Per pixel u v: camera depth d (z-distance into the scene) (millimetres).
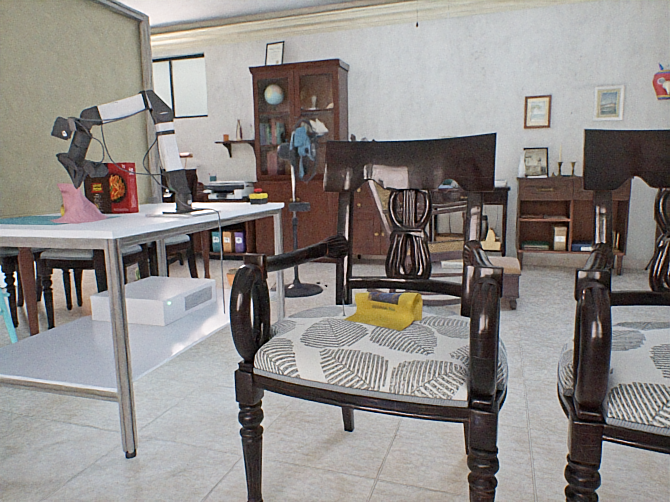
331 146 1530
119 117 1699
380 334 1169
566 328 2703
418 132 4673
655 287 1293
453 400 997
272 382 1161
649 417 886
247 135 5249
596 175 1275
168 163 1878
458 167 1418
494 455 995
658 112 4034
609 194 1285
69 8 2232
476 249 1276
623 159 1284
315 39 4858
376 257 4982
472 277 1383
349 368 1067
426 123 4637
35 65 2069
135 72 2671
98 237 1428
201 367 2255
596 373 891
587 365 896
